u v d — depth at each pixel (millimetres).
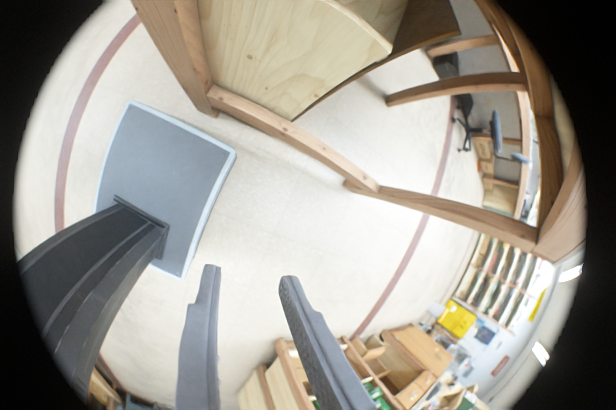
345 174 574
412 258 1263
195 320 53
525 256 1338
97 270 125
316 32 121
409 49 101
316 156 528
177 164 358
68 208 307
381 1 100
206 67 239
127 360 560
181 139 345
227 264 719
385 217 992
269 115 405
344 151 781
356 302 1121
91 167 359
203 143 370
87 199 376
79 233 127
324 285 953
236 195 664
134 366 592
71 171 287
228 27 131
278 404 625
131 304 560
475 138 1314
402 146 912
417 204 442
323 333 70
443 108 1022
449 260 1775
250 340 884
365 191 673
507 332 1043
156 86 412
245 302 801
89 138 314
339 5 79
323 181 782
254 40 157
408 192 476
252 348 911
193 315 55
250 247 739
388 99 774
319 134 718
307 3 81
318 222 827
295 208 768
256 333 883
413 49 98
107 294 123
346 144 776
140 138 296
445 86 431
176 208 383
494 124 692
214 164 394
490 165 1488
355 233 931
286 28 125
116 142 263
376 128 814
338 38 120
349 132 765
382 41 103
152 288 602
